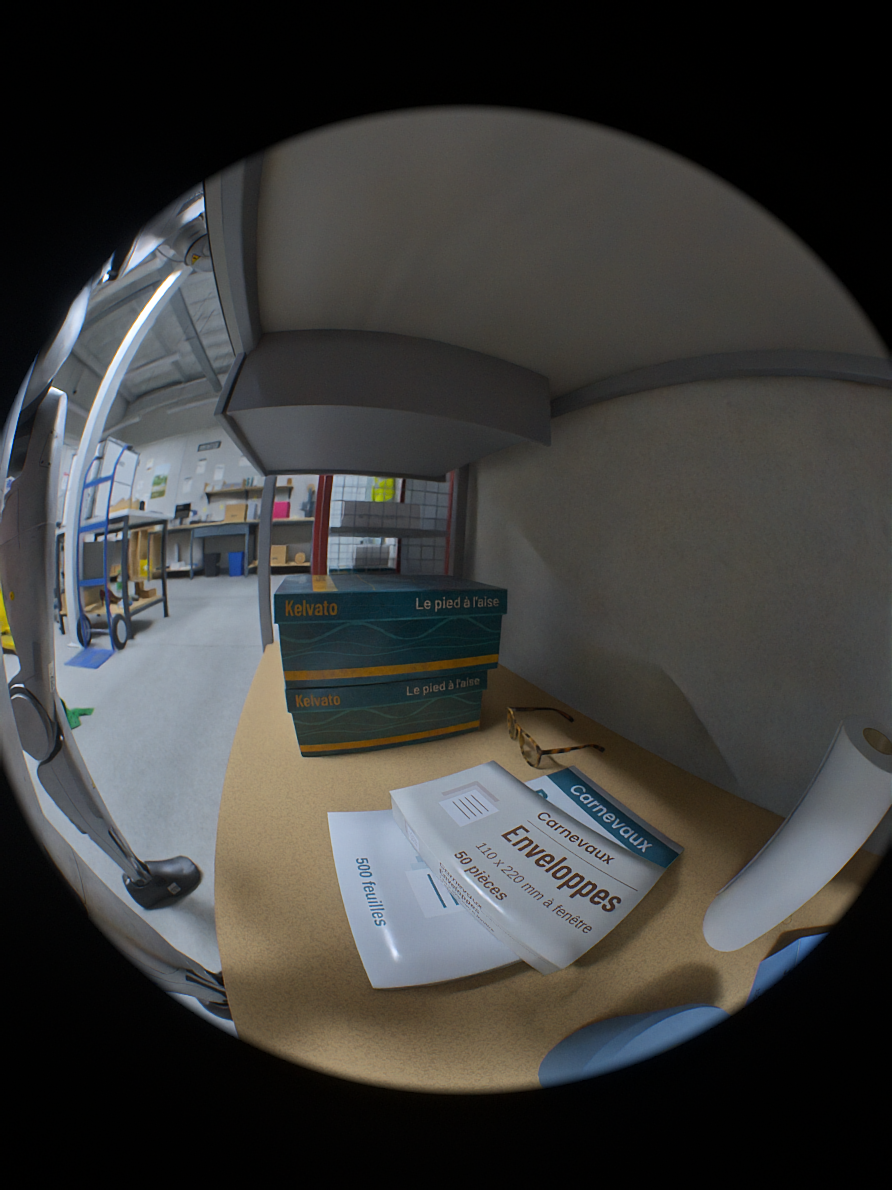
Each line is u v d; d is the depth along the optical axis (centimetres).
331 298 22.3
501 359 44.4
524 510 81.0
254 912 8.7
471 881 14.0
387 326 33.1
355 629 38.9
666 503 43.2
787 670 21.9
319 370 32.3
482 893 12.8
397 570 189.0
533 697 66.3
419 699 44.9
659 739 43.5
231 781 26.5
